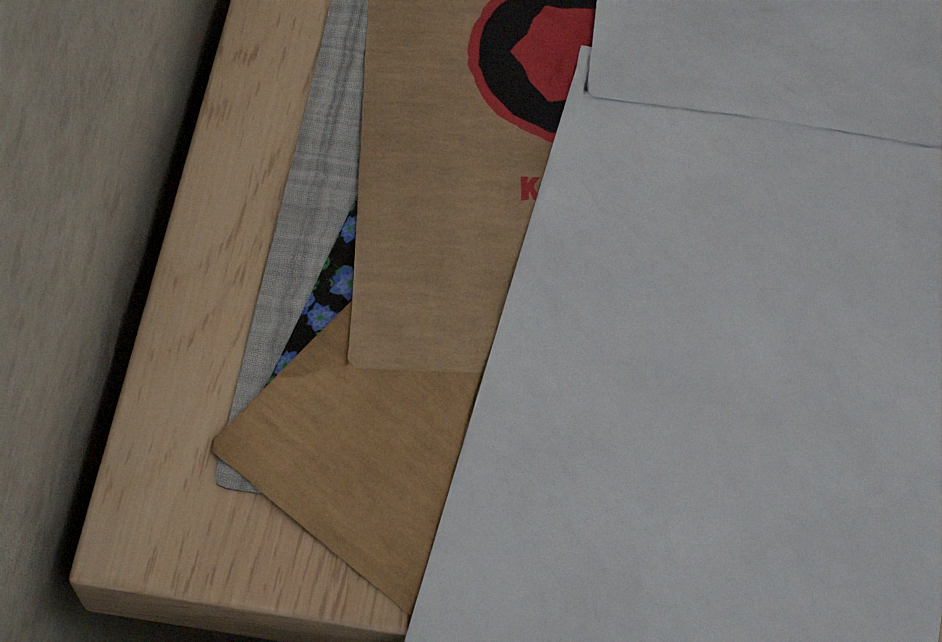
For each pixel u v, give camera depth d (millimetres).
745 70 531
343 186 508
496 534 451
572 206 503
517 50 535
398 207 501
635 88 524
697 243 499
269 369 476
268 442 462
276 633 459
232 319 485
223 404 471
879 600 448
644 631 441
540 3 545
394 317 481
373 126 517
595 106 522
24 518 431
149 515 453
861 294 494
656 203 505
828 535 457
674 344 481
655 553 451
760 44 538
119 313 501
